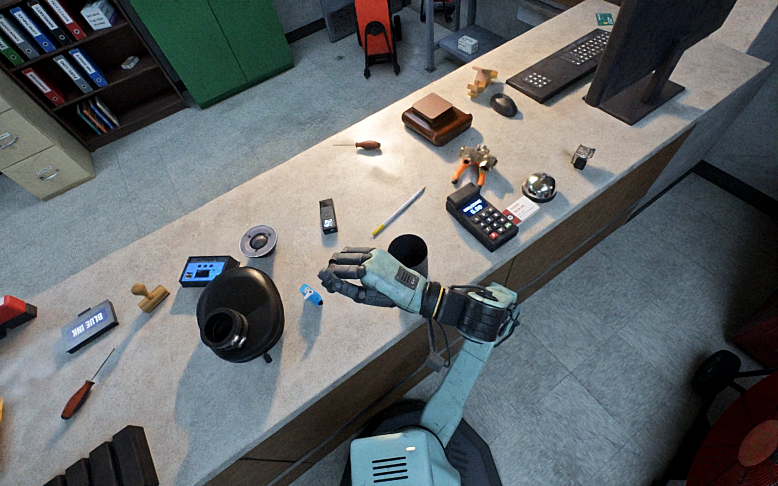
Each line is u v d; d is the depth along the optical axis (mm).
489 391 1588
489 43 2734
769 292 1683
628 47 774
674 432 1428
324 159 1067
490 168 924
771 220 1886
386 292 565
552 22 1336
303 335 767
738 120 1795
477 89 1103
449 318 580
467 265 815
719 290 1717
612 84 849
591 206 1226
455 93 1169
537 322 1732
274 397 703
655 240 1901
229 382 730
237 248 919
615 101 1039
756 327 1419
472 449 1257
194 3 2525
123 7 2668
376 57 3143
